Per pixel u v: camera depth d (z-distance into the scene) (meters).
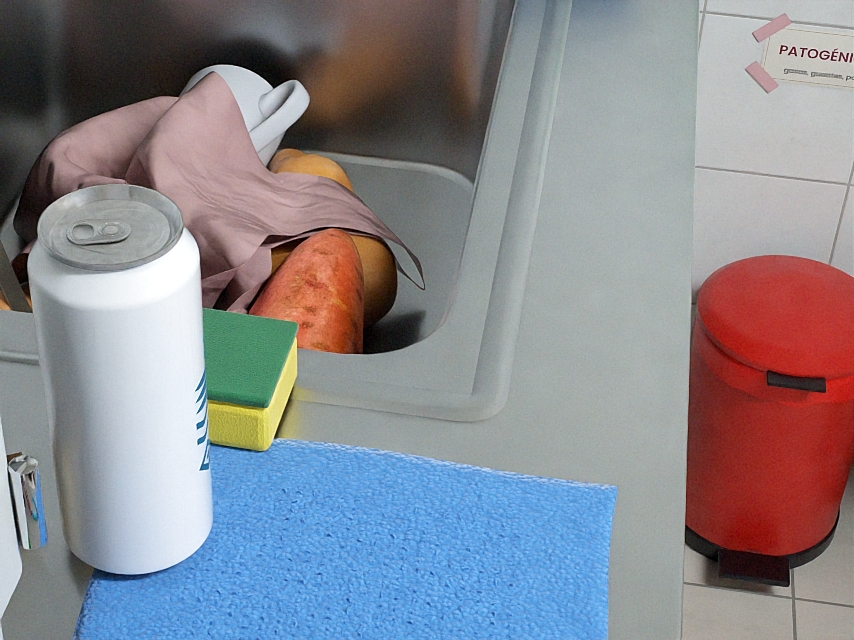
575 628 0.694
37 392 0.801
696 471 1.933
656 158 0.998
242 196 1.099
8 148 1.207
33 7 1.229
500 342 0.842
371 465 0.767
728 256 2.001
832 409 1.817
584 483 0.764
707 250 2.000
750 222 1.967
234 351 0.773
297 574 0.711
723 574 1.909
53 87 1.272
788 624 1.903
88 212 0.637
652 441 0.794
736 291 1.853
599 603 0.705
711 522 1.949
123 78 1.287
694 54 1.105
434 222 1.232
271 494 0.749
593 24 1.133
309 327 0.990
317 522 0.737
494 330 0.850
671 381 0.830
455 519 0.742
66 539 0.705
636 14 1.148
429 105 1.262
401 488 0.756
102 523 0.679
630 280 0.897
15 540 0.556
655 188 0.972
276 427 0.776
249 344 0.777
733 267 1.898
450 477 0.763
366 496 0.751
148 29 1.260
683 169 0.990
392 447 0.781
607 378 0.830
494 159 0.984
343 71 1.256
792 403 1.802
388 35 1.234
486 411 0.802
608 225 0.939
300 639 0.683
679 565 0.729
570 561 0.724
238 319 0.791
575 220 0.941
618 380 0.829
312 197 1.127
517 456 0.781
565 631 0.692
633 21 1.139
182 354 0.640
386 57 1.245
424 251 1.202
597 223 0.940
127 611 0.689
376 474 0.762
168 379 0.641
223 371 0.761
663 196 0.965
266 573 0.711
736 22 1.812
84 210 0.638
